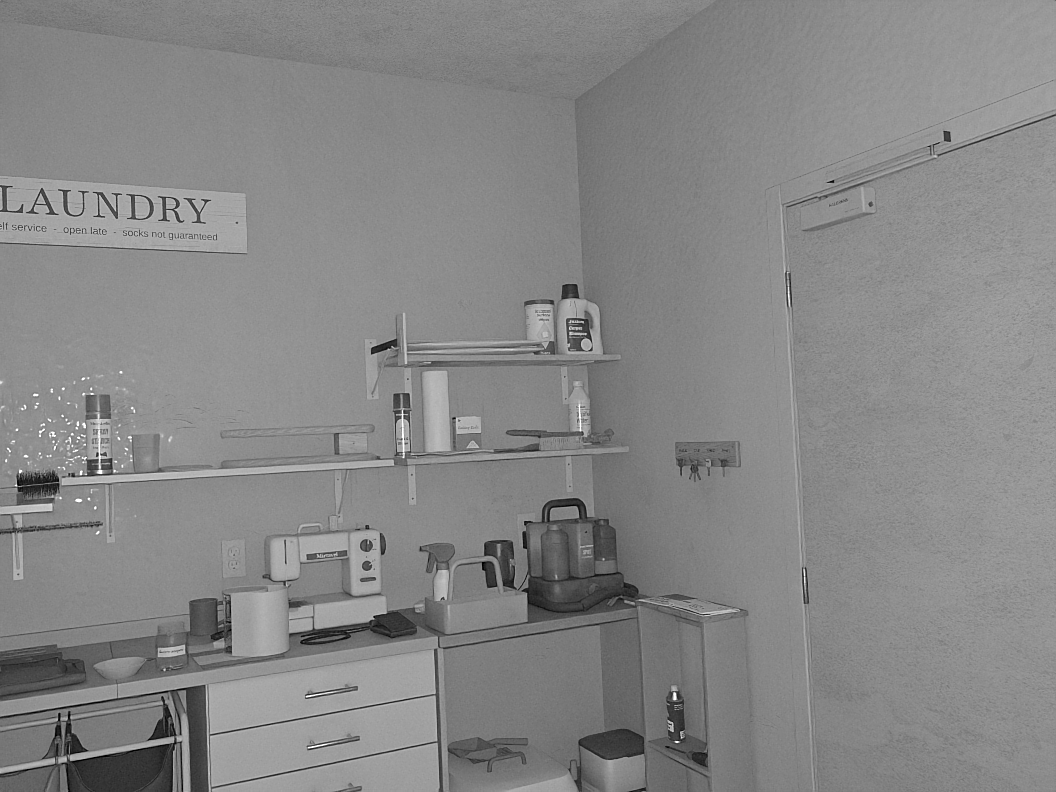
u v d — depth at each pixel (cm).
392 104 310.3
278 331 289.1
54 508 258.6
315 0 255.9
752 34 252.9
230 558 278.5
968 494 195.2
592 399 335.9
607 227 323.6
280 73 293.8
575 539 301.9
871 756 221.0
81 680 214.0
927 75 201.8
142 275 272.2
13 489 254.4
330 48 287.7
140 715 265.6
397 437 296.1
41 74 263.1
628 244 311.7
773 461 249.3
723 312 267.0
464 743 296.5
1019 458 184.5
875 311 216.7
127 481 247.3
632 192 308.7
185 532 273.7
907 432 209.2
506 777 274.2
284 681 232.7
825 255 230.6
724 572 269.4
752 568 258.2
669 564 294.5
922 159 199.5
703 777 280.9
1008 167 185.1
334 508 294.0
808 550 238.5
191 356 277.1
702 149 274.1
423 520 307.2
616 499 322.5
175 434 273.9
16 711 204.5
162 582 270.1
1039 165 179.2
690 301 281.2
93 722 260.1
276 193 291.2
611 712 329.0
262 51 287.6
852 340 223.3
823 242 231.1
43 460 258.0
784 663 247.3
